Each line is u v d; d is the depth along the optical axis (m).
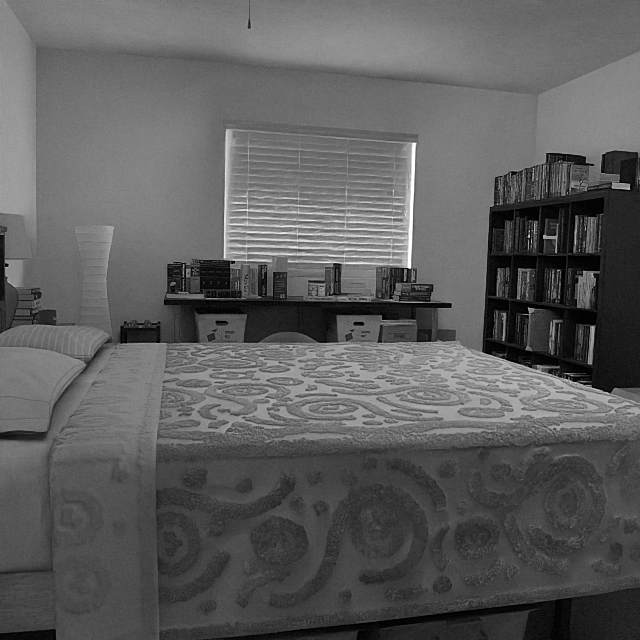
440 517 1.443
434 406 1.728
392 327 4.550
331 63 4.491
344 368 2.294
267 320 4.803
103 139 4.402
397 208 5.001
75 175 4.383
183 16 3.659
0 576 1.244
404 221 5.024
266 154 4.725
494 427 1.495
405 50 4.160
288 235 4.816
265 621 1.369
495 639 1.614
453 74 4.659
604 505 1.542
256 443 1.335
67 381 1.654
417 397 1.820
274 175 4.754
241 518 1.330
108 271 4.500
